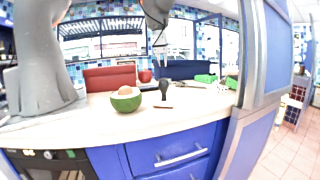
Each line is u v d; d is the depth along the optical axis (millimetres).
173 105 306
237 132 305
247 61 244
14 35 158
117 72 492
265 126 400
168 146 315
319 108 1555
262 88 231
